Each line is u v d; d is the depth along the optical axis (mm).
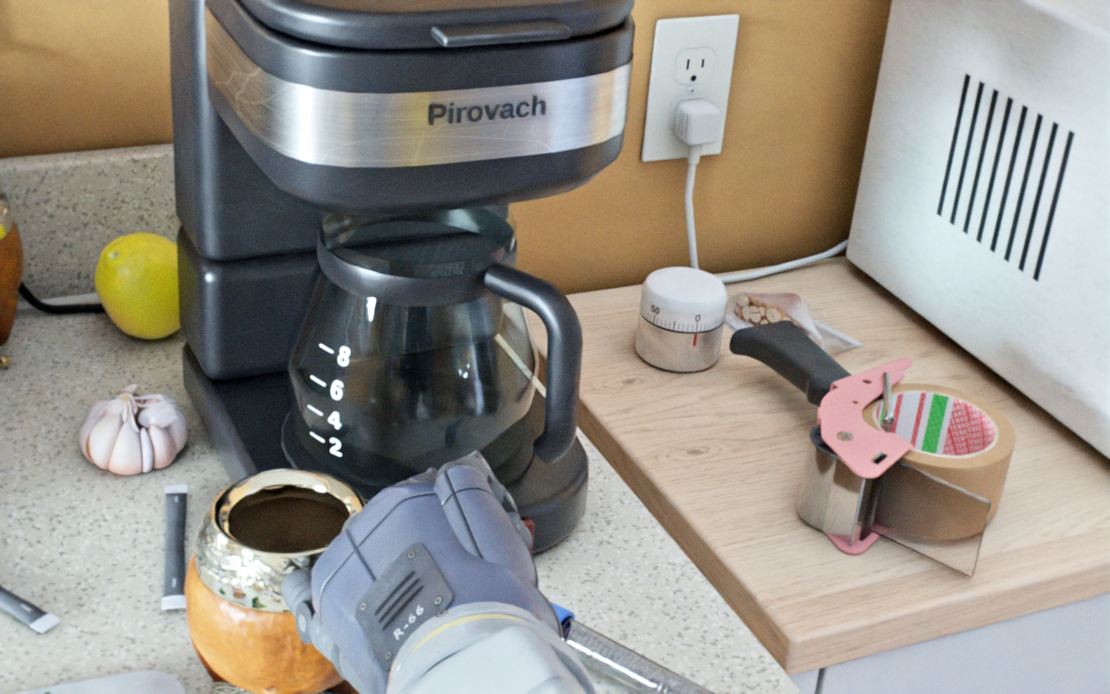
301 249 914
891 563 994
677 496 1040
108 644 791
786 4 1249
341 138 720
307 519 750
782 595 957
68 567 841
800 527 1020
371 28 695
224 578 682
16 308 991
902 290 1279
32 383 996
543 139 755
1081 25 1063
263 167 751
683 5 1211
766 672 812
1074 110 1079
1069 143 1087
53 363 1019
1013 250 1153
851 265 1365
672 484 1052
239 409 916
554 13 726
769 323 1165
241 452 880
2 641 787
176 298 1026
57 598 819
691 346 1168
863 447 995
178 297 1028
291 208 898
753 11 1239
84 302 1092
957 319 1221
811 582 971
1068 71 1079
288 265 916
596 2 738
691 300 1155
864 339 1249
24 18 1013
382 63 706
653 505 1061
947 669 1009
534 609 525
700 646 826
